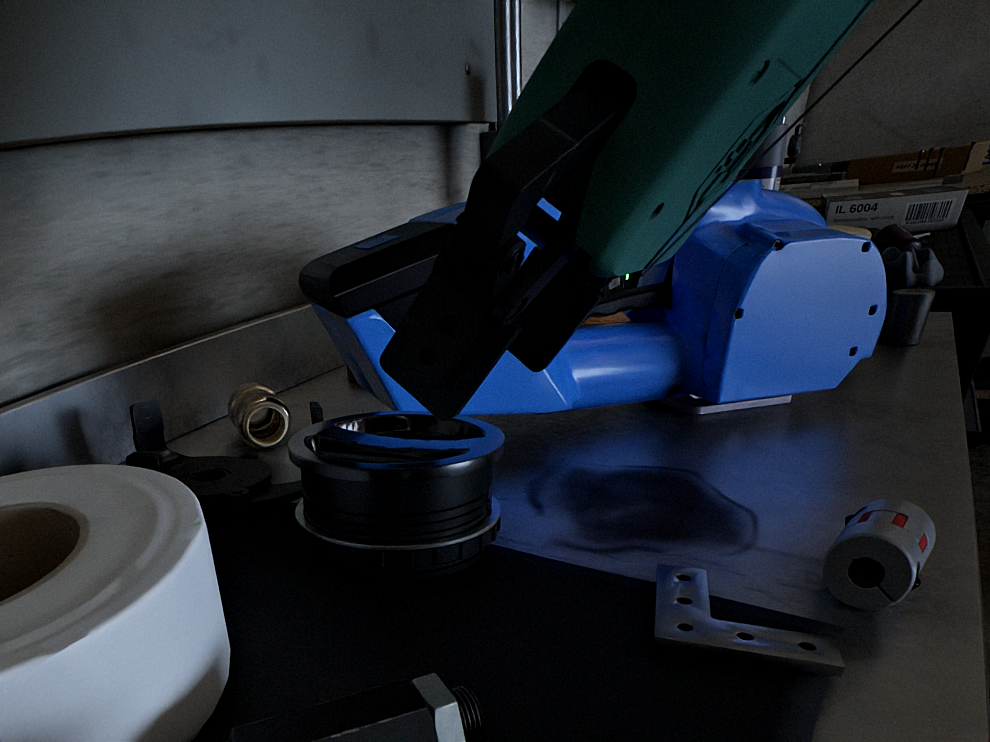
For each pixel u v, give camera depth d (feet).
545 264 0.619
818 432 1.245
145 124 1.357
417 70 1.928
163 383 1.620
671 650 0.760
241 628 0.942
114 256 1.531
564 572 0.930
